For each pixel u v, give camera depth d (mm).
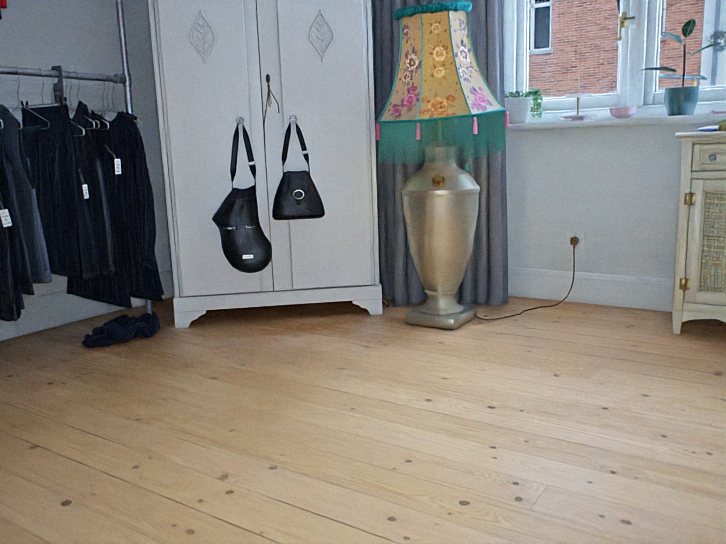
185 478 1523
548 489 1420
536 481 1455
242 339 2631
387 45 3018
